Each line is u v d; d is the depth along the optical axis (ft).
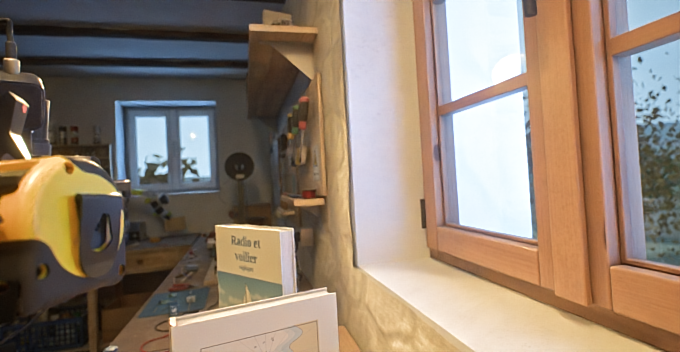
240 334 1.193
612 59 1.494
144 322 3.841
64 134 9.985
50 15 6.634
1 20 1.095
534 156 1.825
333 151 3.414
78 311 10.066
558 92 1.620
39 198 0.559
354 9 3.021
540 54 1.707
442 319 1.779
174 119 11.456
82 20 6.895
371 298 2.526
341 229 3.260
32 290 0.536
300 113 3.851
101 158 10.120
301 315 1.288
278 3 6.364
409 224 3.066
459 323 1.721
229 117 11.205
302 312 1.291
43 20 6.810
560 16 1.592
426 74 2.845
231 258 2.280
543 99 1.702
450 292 2.171
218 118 11.127
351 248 2.989
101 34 7.256
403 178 3.068
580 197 1.550
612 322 1.557
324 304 1.329
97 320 8.465
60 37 7.593
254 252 2.126
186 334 1.122
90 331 8.346
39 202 0.558
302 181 4.940
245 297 2.191
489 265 2.207
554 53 1.631
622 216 1.482
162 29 7.479
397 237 3.036
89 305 8.360
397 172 3.057
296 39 3.873
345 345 2.685
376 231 2.995
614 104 1.492
